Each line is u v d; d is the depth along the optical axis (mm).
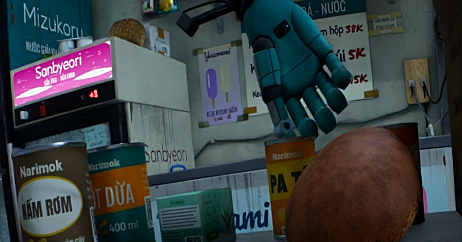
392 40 1878
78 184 395
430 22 1853
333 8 1877
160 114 1683
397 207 312
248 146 1998
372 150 329
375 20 1870
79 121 1423
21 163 364
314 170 340
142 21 1961
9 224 1483
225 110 1982
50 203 374
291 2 566
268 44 563
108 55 1385
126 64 1449
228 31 1934
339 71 526
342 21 1881
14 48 1470
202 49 1956
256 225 1424
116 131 1413
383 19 1866
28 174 365
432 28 1855
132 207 495
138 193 501
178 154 1823
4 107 1428
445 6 412
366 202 310
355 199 312
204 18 574
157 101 1662
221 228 472
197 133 2011
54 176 374
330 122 520
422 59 1861
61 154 378
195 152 2024
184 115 1892
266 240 480
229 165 1406
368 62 1896
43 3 1622
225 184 1416
